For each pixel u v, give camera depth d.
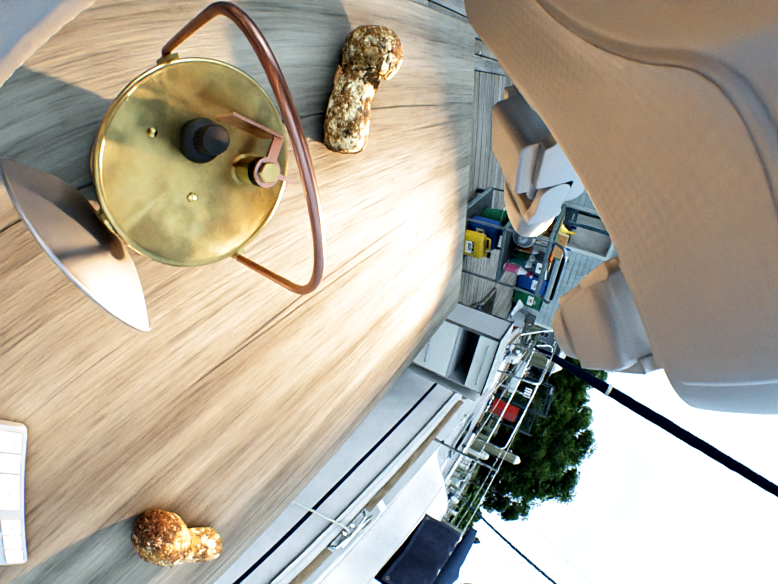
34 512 0.082
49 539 0.086
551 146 0.067
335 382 0.394
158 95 0.057
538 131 0.070
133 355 0.158
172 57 0.056
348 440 2.040
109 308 0.055
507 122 0.073
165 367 0.183
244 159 0.084
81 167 0.104
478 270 4.136
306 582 1.250
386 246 0.400
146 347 0.167
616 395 3.868
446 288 0.653
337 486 1.670
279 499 0.351
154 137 0.061
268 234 0.238
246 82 0.078
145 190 0.064
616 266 0.056
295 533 1.343
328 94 0.237
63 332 0.113
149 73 0.052
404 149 0.363
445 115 0.420
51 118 0.080
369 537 1.770
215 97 0.072
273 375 0.289
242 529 0.294
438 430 2.257
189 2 0.113
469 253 2.641
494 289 5.416
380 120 0.307
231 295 0.223
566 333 0.097
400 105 0.325
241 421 0.263
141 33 0.101
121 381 0.152
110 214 0.057
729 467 2.525
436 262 0.561
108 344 0.141
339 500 1.580
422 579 1.229
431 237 0.509
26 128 0.070
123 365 0.152
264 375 0.278
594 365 0.064
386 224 0.383
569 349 0.097
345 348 0.390
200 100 0.068
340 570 1.523
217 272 0.206
